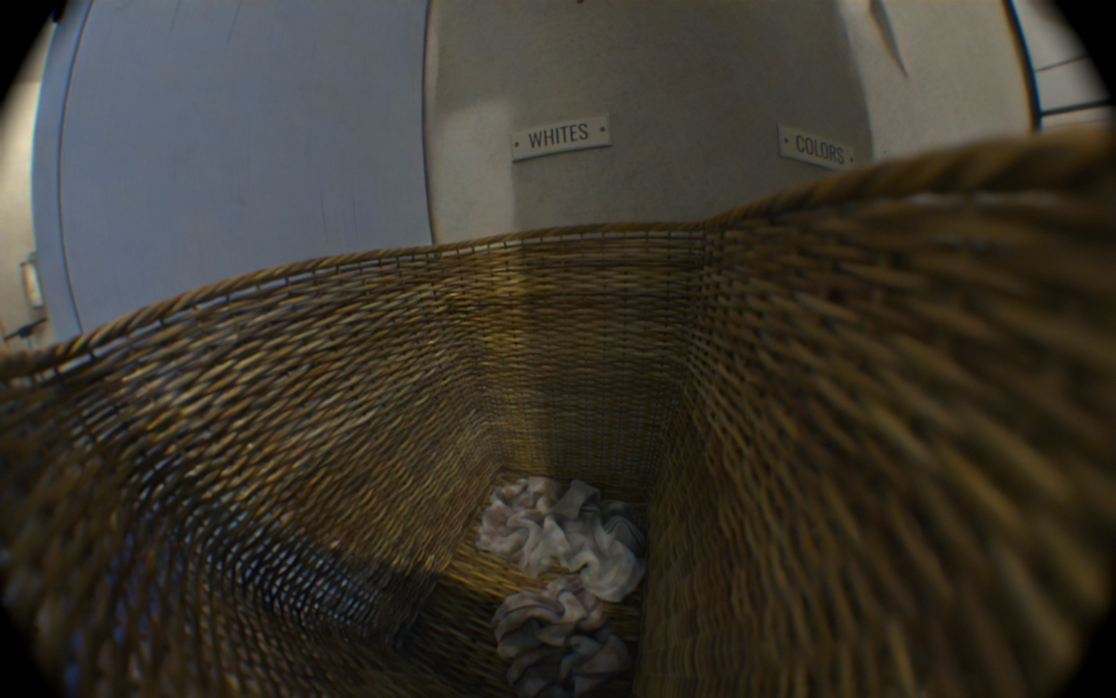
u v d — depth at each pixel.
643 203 0.247
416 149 0.244
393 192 0.231
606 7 0.131
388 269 0.200
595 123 0.215
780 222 0.075
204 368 0.058
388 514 0.188
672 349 0.255
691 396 0.207
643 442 0.314
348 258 0.156
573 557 0.230
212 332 0.063
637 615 0.190
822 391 0.054
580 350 0.287
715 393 0.147
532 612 0.188
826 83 0.092
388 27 0.112
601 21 0.144
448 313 0.295
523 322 0.293
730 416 0.127
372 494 0.175
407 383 0.231
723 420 0.129
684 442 0.211
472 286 0.294
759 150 0.177
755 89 0.141
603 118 0.210
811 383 0.059
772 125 0.156
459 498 0.300
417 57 0.177
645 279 0.242
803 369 0.065
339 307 0.157
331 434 0.146
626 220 0.261
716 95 0.162
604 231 0.232
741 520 0.088
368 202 0.202
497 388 0.344
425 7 0.132
